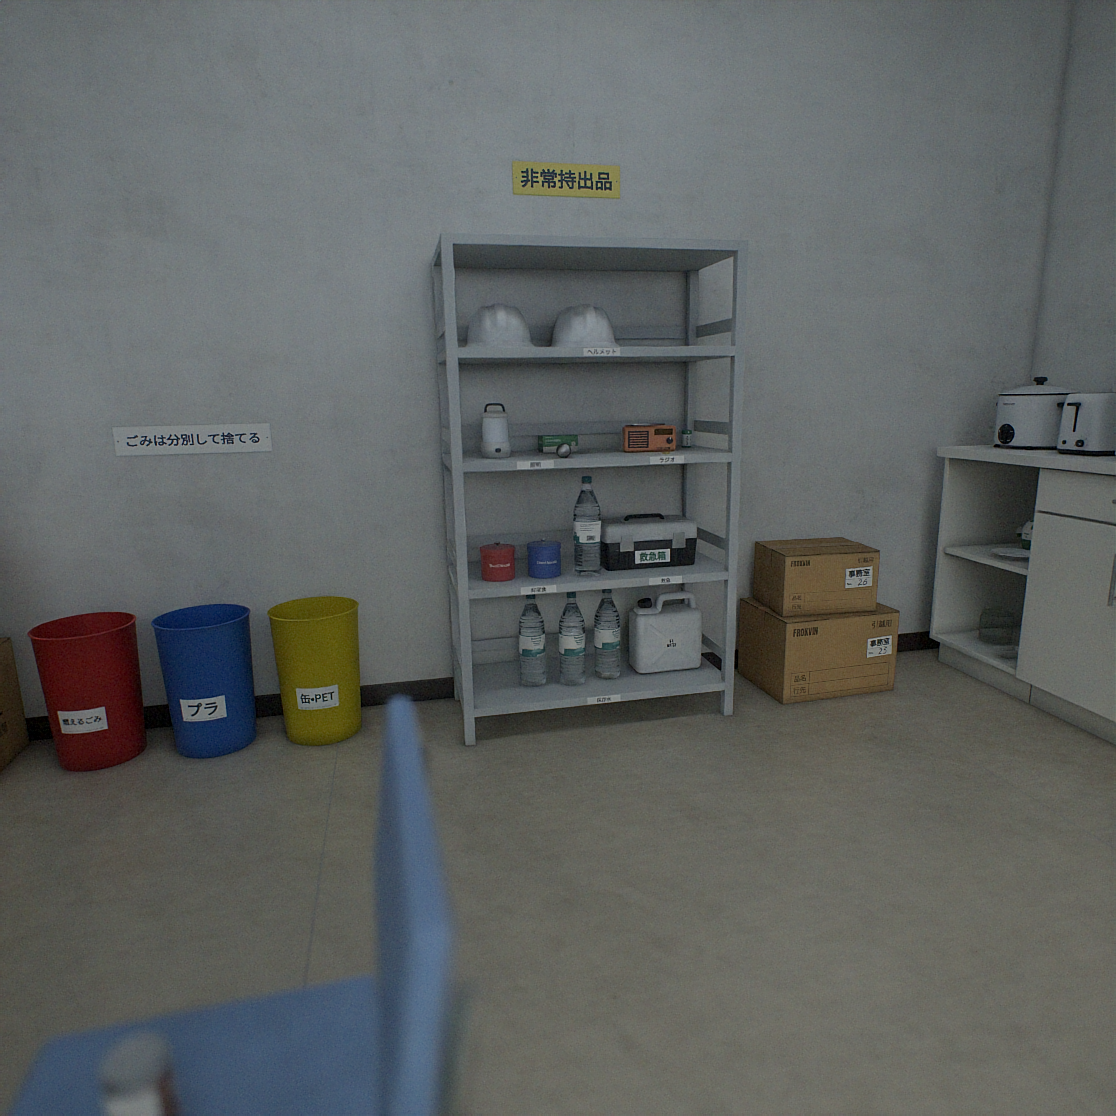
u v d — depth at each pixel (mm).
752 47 2505
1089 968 1413
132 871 1760
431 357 2485
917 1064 1219
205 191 2248
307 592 2554
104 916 1607
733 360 2300
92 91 2137
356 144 2309
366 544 2564
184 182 2231
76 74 2121
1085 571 2268
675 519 2526
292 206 2306
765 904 1606
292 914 1603
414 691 2703
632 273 2572
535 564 2382
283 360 2390
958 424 2970
